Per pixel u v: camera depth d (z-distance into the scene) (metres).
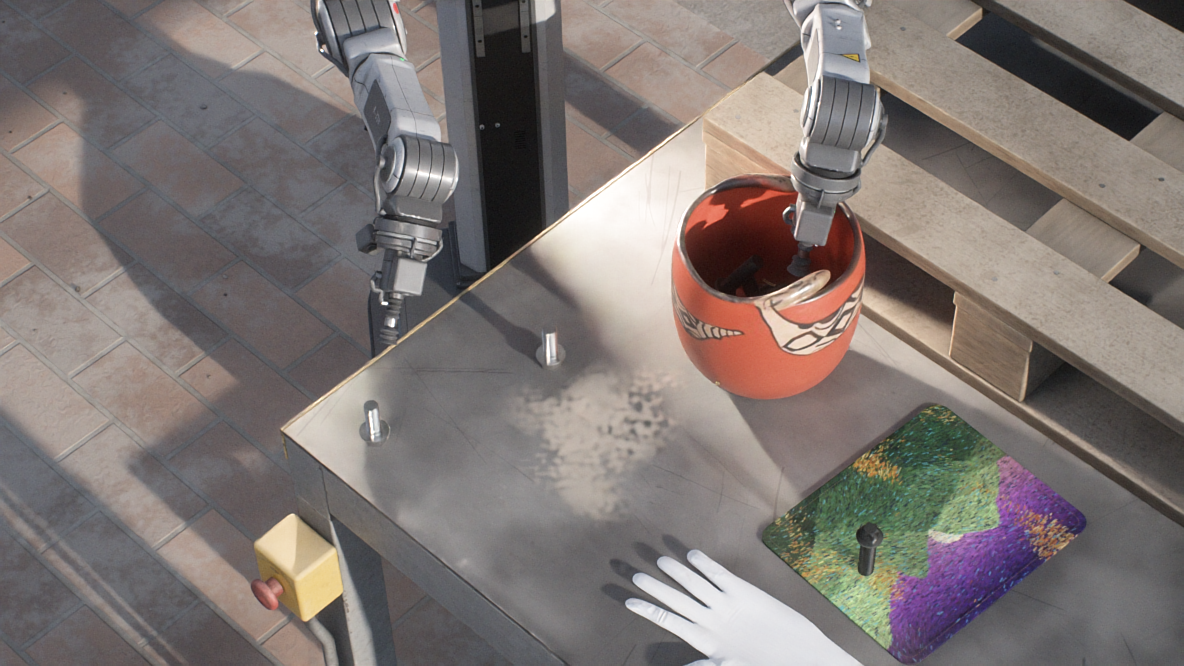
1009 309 2.380
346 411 2.496
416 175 2.414
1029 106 2.573
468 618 2.404
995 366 2.452
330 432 2.478
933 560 2.352
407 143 2.416
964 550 2.359
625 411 2.488
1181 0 2.870
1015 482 2.414
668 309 2.582
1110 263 2.446
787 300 2.328
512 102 3.152
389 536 2.432
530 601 2.332
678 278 2.391
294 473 2.527
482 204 3.289
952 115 2.566
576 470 2.438
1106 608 2.314
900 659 2.276
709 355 2.412
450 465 2.446
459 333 2.565
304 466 2.493
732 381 2.429
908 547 2.363
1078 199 2.492
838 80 2.320
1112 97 2.789
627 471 2.436
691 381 2.514
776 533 2.378
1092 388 2.472
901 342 2.544
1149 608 2.313
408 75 2.577
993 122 2.558
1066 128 2.549
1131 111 2.772
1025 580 2.337
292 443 2.480
